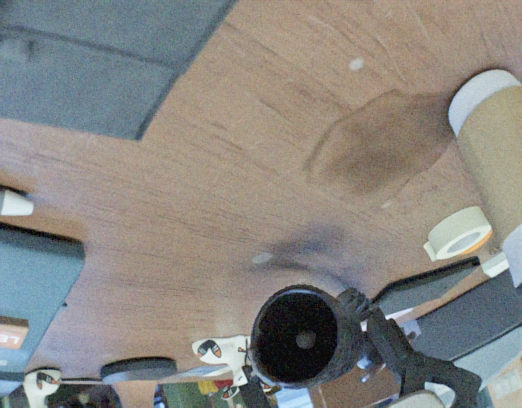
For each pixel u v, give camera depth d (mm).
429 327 698
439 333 681
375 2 134
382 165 226
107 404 3410
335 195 240
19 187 160
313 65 153
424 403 206
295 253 293
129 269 248
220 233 240
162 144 166
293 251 289
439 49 161
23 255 176
